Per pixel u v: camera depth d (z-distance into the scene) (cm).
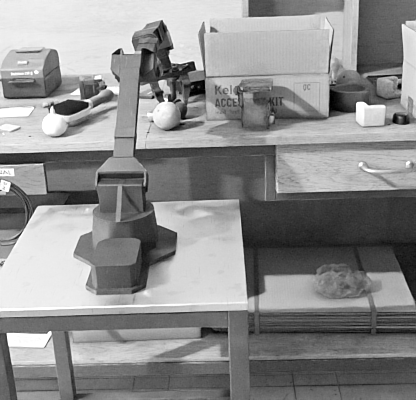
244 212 266.0
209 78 183.0
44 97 218.2
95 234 142.9
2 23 242.7
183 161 259.3
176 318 126.5
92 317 126.6
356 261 235.6
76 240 151.4
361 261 235.4
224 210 163.1
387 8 237.9
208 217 159.8
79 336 210.1
